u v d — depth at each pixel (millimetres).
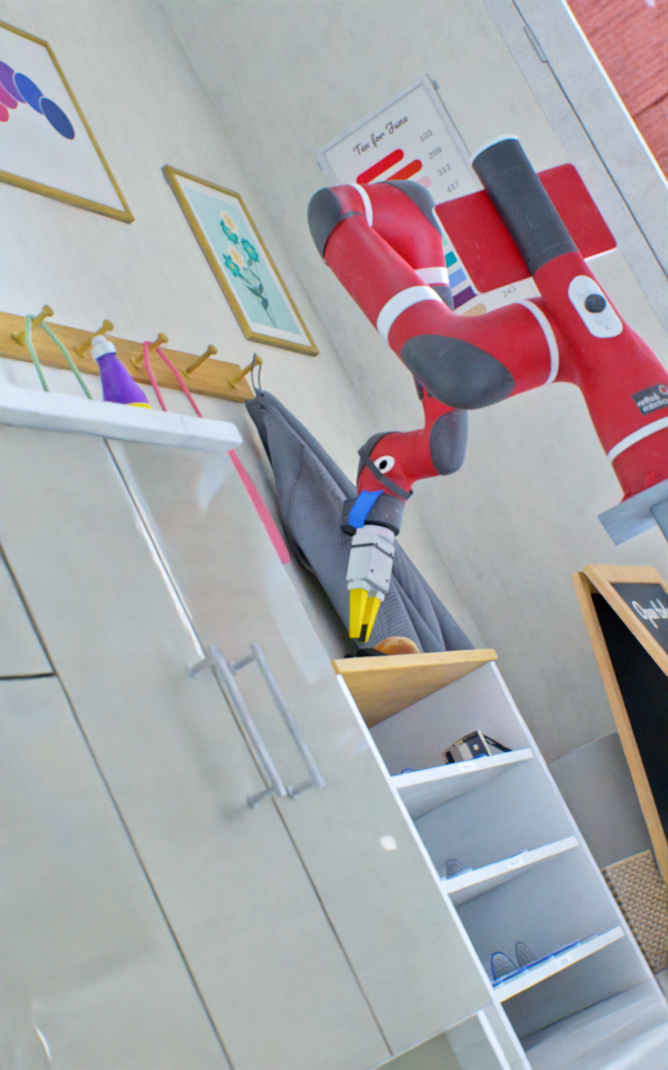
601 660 3720
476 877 2864
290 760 2178
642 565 4215
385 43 4520
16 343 3197
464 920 3372
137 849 1826
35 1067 1543
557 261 2823
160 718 1986
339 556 3676
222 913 1892
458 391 2805
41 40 3972
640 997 2775
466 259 2851
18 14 3990
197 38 4744
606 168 4289
